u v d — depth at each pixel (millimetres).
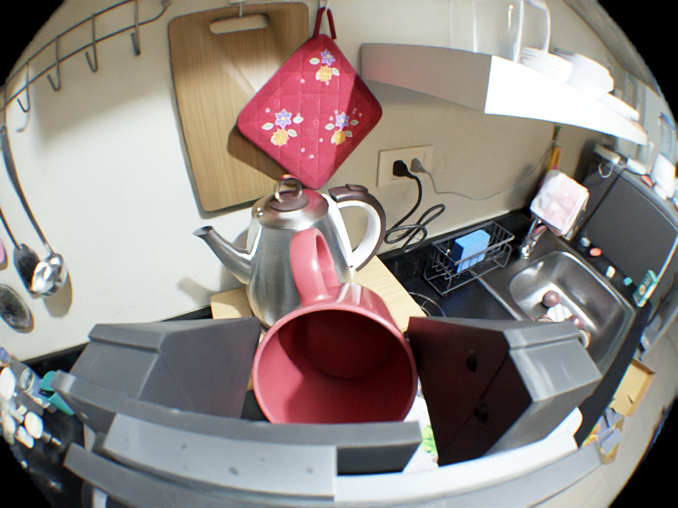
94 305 398
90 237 334
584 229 831
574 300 767
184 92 276
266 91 302
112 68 222
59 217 289
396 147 473
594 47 469
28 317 313
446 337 94
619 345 473
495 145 568
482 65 189
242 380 114
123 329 59
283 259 324
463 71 211
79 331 408
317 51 304
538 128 596
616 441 744
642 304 548
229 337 103
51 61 158
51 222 285
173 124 308
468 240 616
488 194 666
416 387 124
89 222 321
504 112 218
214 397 83
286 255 322
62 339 395
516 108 221
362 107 391
